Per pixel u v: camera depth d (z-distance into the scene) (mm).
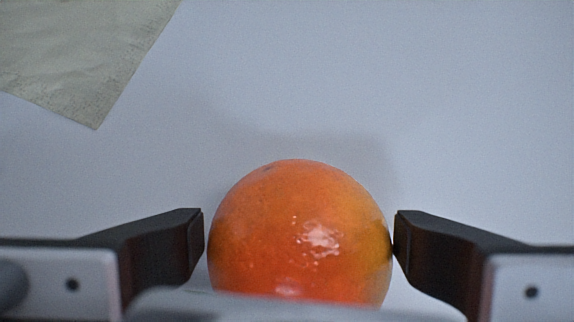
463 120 221
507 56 238
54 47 236
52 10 247
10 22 243
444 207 203
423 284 125
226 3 250
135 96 225
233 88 227
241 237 129
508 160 213
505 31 245
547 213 202
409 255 130
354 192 138
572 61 237
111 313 76
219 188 205
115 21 244
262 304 58
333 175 141
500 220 200
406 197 205
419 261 125
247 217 130
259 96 226
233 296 59
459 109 224
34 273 75
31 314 76
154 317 55
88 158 211
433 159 212
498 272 71
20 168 208
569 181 209
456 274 116
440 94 227
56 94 224
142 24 243
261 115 221
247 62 234
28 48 236
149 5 248
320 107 223
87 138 215
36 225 197
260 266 124
